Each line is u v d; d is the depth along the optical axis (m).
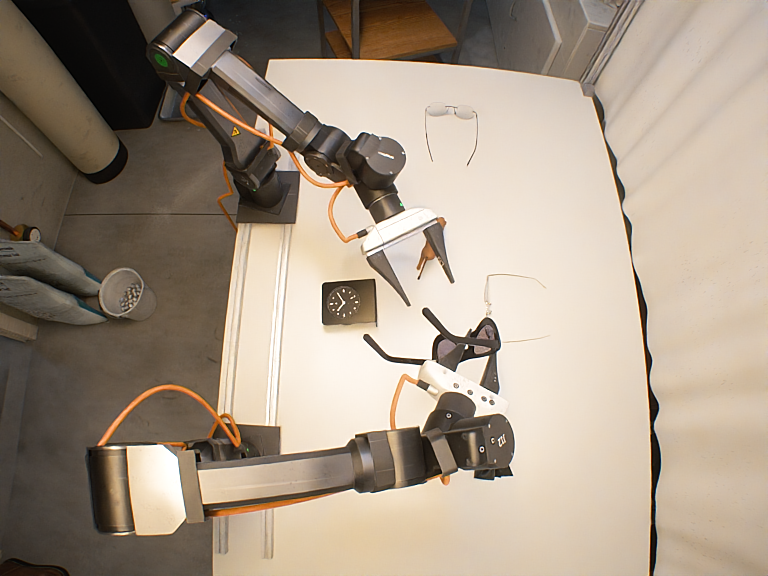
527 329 0.848
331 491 0.378
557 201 0.944
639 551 0.707
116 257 1.753
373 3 1.651
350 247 0.888
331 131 0.599
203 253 1.773
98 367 1.601
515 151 0.981
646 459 0.769
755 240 0.543
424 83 1.036
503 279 0.879
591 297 0.875
